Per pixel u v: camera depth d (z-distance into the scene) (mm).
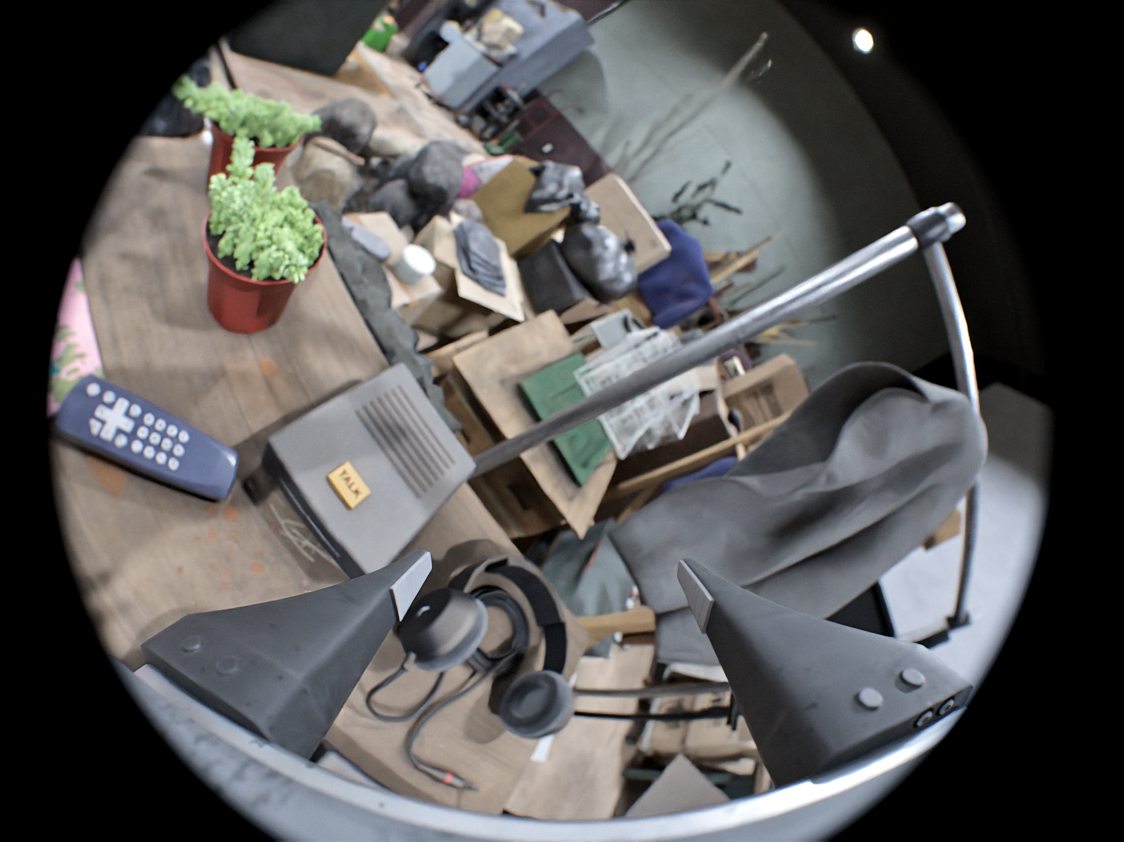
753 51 2219
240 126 177
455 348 1157
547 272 1775
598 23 2683
